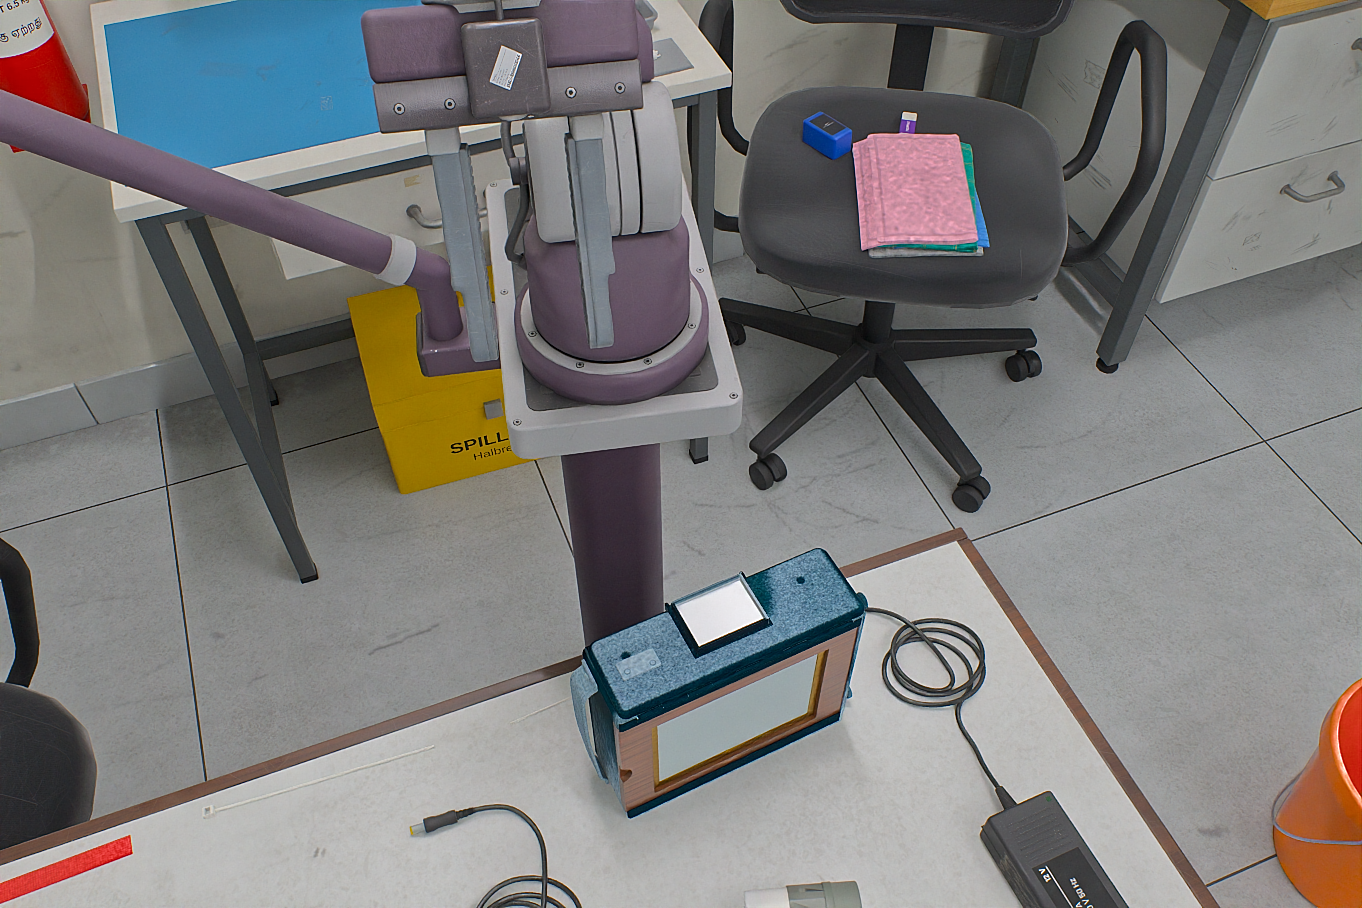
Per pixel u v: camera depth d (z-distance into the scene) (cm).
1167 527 187.6
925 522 188.4
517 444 72.4
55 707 118.4
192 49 142.0
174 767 161.6
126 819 77.2
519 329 73.4
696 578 181.6
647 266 68.2
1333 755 132.7
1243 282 225.6
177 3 149.5
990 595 88.3
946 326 218.0
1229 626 175.6
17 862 75.4
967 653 85.1
